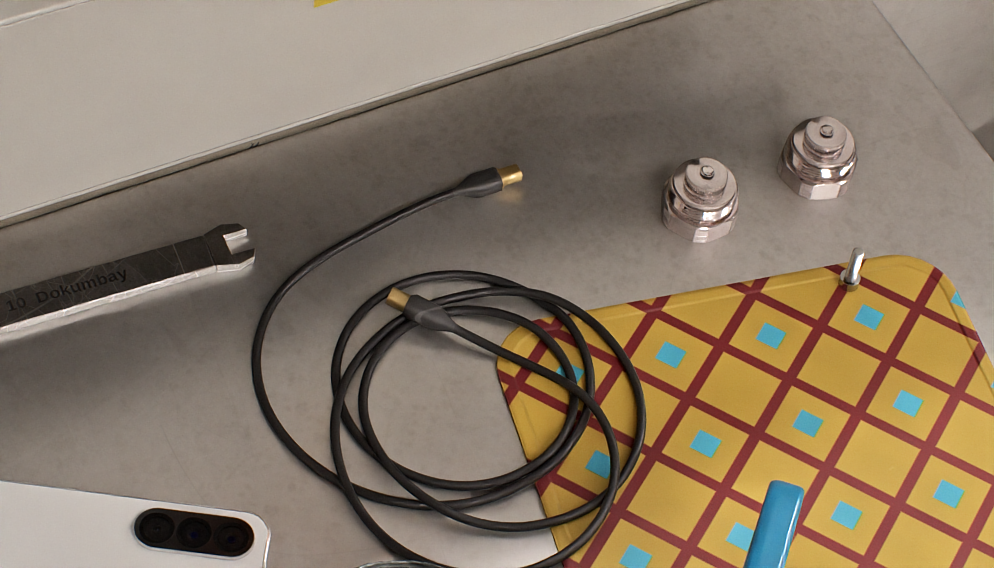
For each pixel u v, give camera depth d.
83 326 1.053
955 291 1.101
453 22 1.023
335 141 1.124
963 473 1.045
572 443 1.033
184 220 1.090
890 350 1.079
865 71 1.176
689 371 1.064
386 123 1.132
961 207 1.132
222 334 1.057
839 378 1.068
